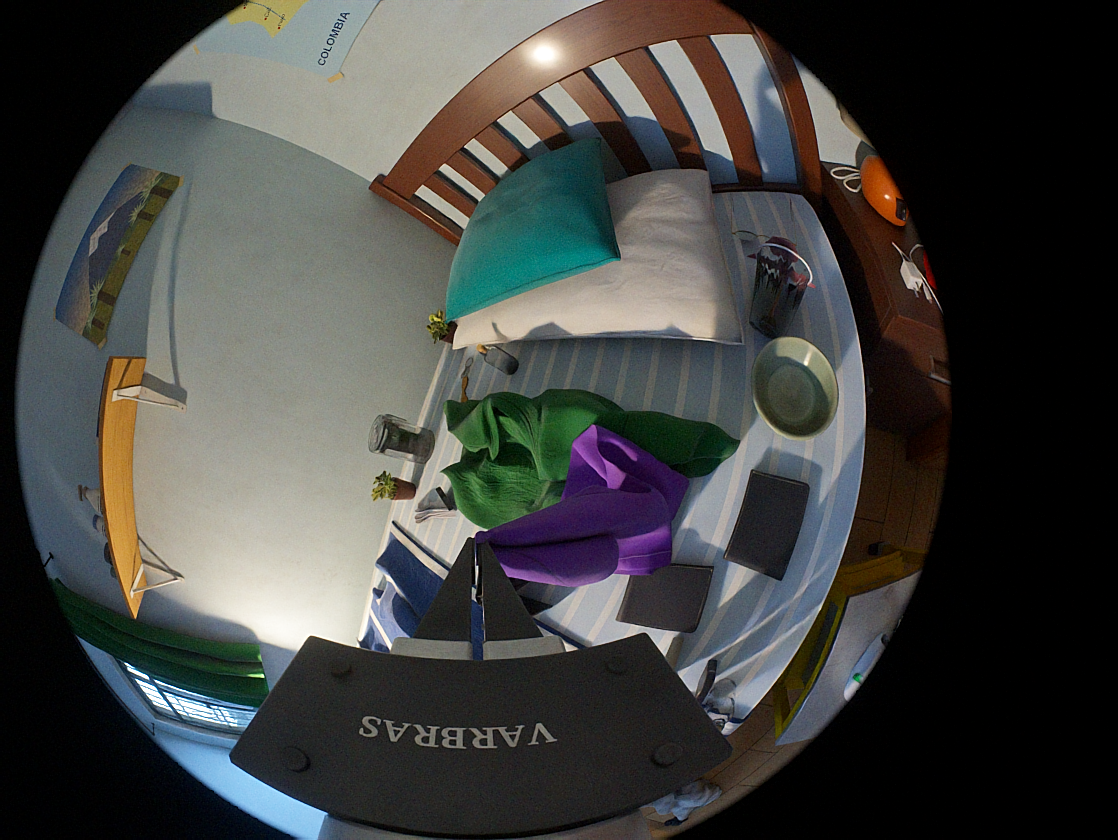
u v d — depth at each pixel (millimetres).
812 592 88
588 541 208
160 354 368
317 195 577
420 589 560
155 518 353
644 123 270
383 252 764
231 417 549
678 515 271
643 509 222
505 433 461
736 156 197
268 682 526
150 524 334
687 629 191
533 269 341
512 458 474
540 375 518
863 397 90
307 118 360
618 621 256
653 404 342
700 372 298
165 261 312
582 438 332
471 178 572
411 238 813
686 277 253
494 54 206
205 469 496
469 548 141
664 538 268
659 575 249
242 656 429
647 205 296
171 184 214
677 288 263
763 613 130
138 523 297
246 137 329
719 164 257
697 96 140
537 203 308
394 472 910
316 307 670
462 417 581
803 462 159
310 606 720
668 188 274
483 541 149
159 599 285
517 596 95
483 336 576
